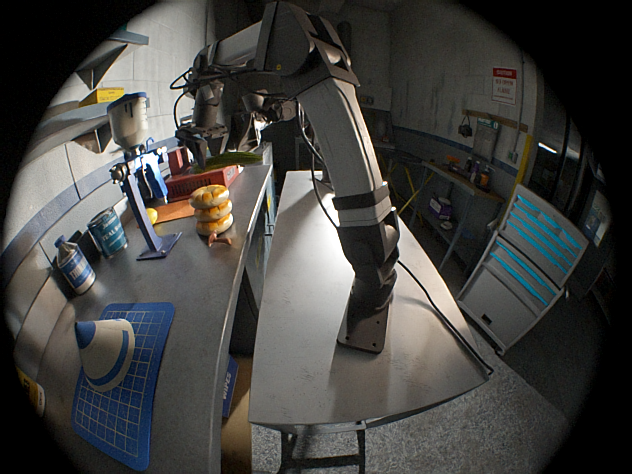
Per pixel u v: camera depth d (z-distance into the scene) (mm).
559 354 779
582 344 669
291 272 389
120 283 345
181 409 186
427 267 403
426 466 590
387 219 259
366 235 234
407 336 284
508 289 883
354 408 210
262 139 2982
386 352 266
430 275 384
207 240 460
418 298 340
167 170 831
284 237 478
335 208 242
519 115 572
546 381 673
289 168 3413
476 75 755
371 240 234
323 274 386
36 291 163
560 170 695
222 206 446
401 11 913
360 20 1381
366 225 227
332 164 217
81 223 349
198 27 519
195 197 401
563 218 434
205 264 394
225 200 469
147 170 357
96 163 359
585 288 988
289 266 402
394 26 1306
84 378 164
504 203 1062
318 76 144
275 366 253
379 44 1736
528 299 744
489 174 1150
